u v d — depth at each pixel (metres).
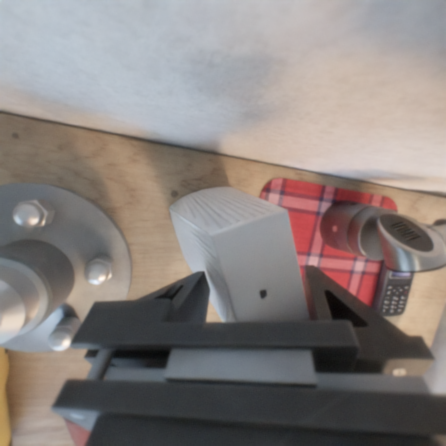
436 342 0.425
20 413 0.286
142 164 0.258
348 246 0.269
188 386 0.060
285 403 0.054
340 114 0.108
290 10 0.054
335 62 0.070
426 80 0.072
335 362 0.067
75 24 0.072
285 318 0.108
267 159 0.268
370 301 0.351
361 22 0.054
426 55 0.061
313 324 0.066
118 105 0.149
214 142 0.219
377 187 0.318
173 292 0.110
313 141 0.161
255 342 0.066
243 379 0.061
